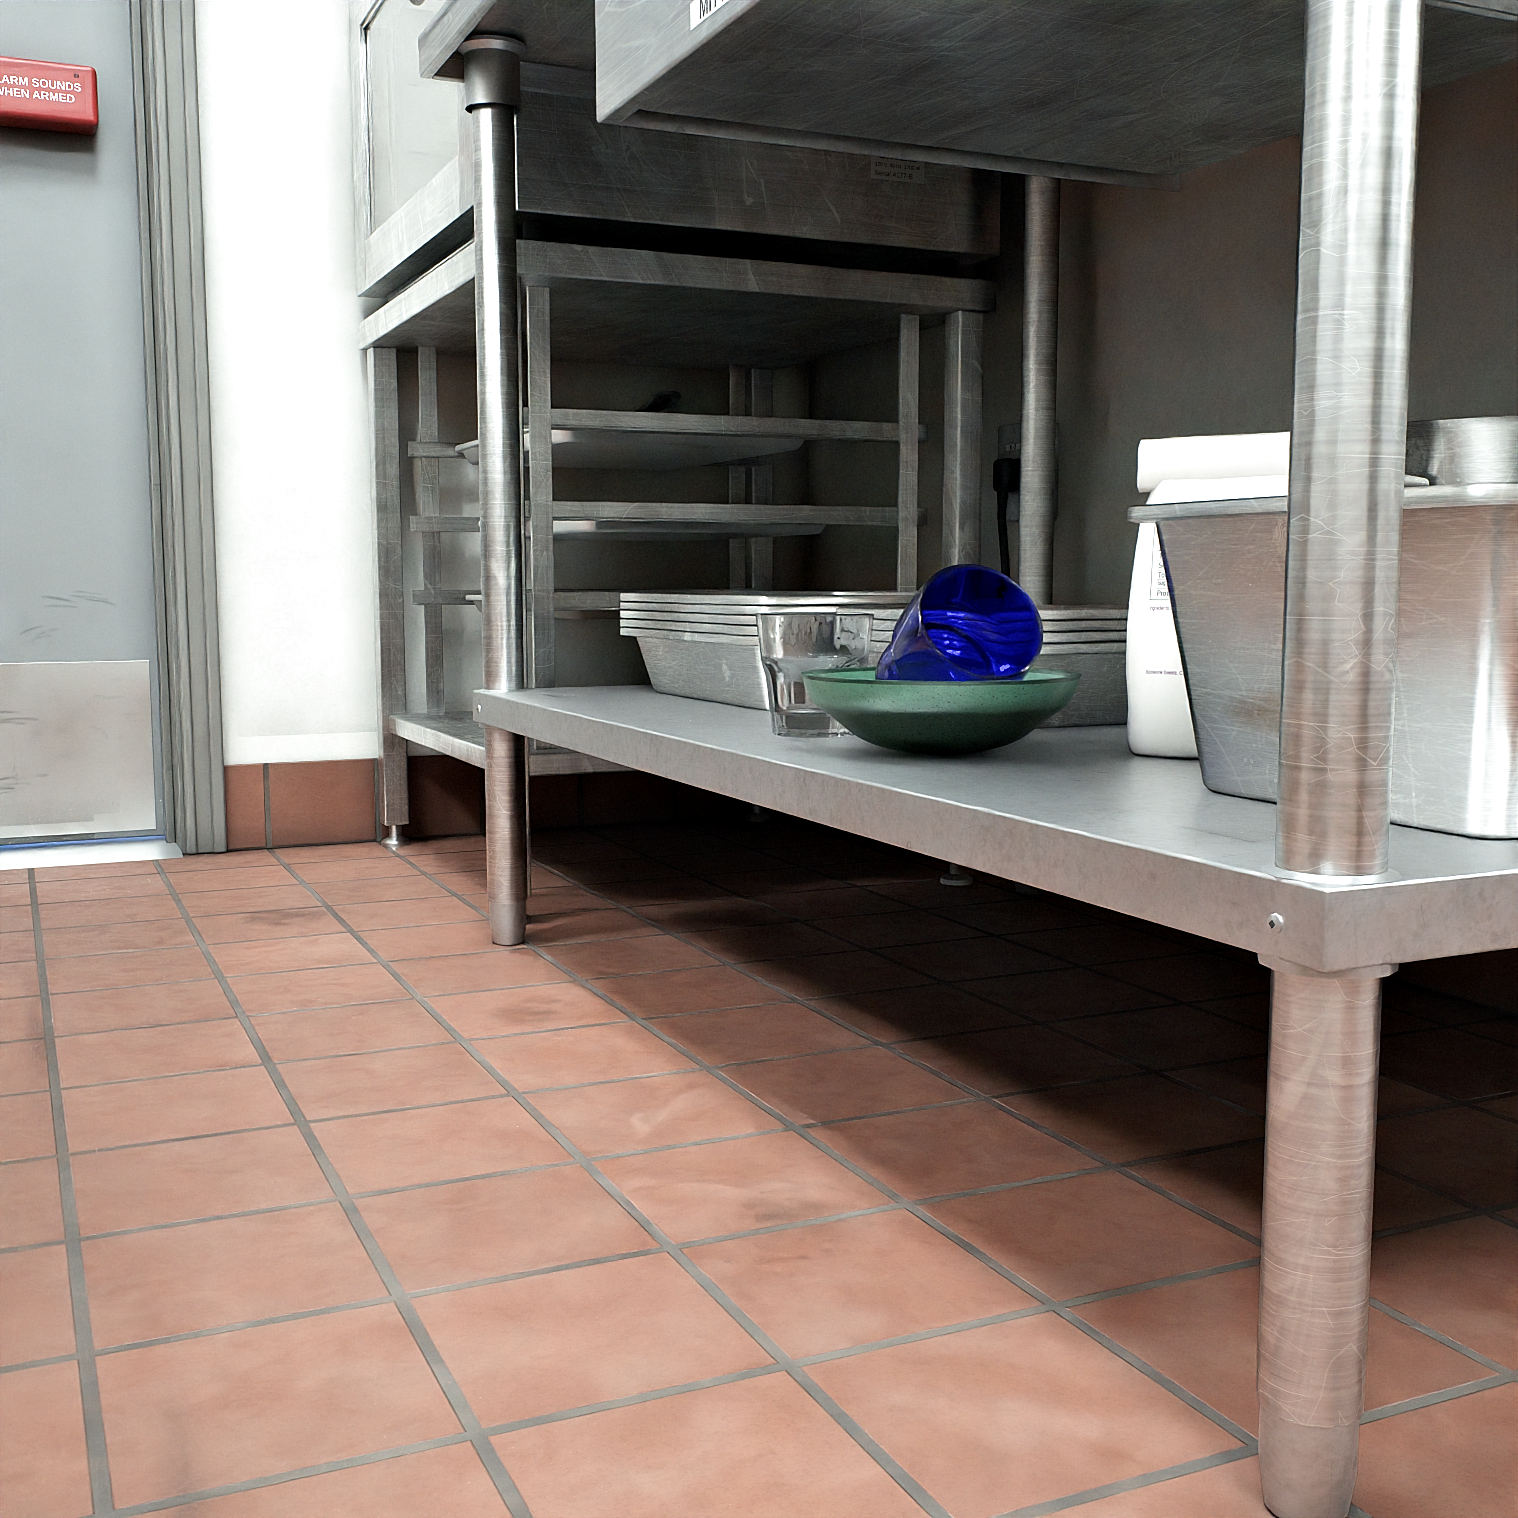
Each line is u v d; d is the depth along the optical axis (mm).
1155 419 1800
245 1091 1200
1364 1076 621
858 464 2422
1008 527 2071
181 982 1524
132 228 2228
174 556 2184
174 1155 1066
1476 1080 1222
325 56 2208
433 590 2255
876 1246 920
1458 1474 685
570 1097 1185
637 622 1574
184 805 2226
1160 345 1786
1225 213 1683
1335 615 601
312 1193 1000
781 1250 914
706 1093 1193
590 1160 1056
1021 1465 692
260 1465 693
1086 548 1925
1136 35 1033
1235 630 818
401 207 1985
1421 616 709
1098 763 1000
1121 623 1215
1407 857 662
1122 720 1259
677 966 1585
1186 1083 1215
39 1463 695
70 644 2249
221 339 2190
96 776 2279
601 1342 804
